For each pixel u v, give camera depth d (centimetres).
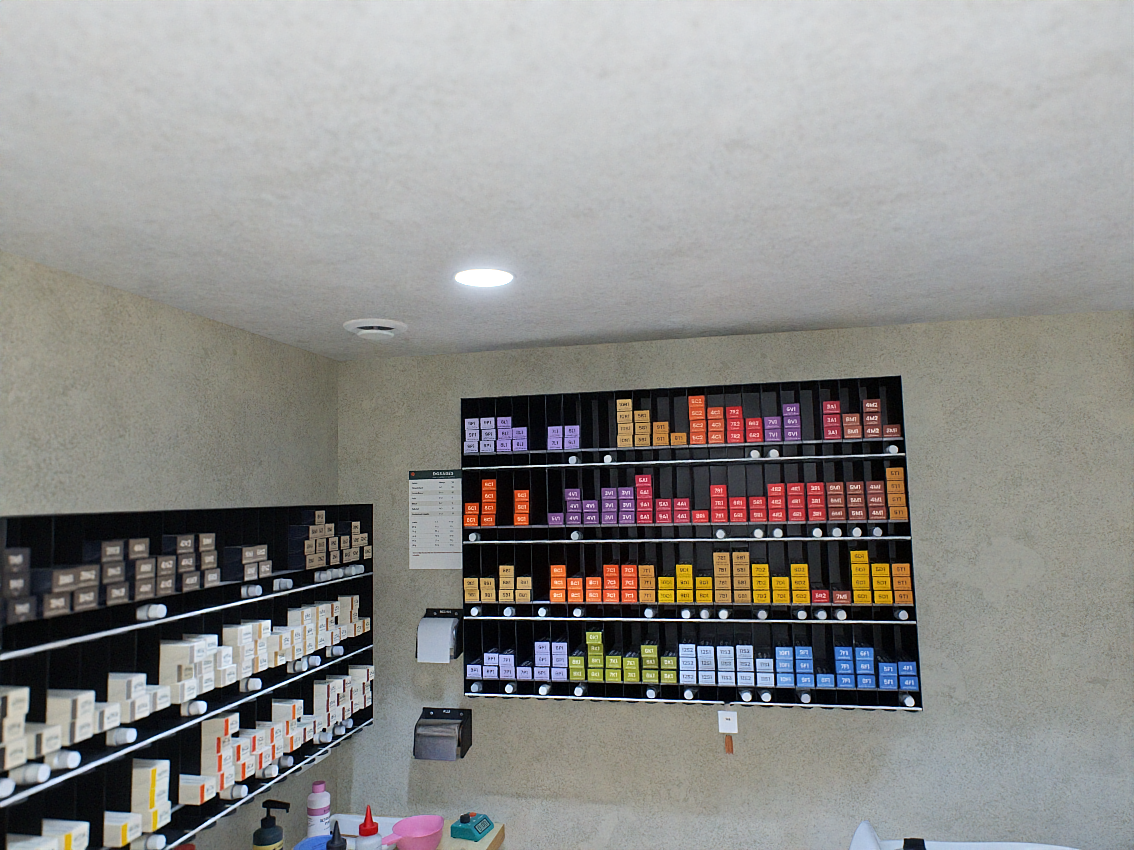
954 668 188.2
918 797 187.5
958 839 184.9
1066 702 182.6
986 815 184.1
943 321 195.4
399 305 166.1
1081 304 180.4
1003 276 154.5
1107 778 179.5
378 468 224.8
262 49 71.0
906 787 188.2
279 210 110.3
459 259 135.0
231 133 87.0
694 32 69.9
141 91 77.7
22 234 117.5
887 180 104.7
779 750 195.1
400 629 219.1
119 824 121.8
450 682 214.7
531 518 196.1
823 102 83.2
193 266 135.4
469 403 207.7
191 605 146.8
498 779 209.6
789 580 182.5
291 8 65.2
